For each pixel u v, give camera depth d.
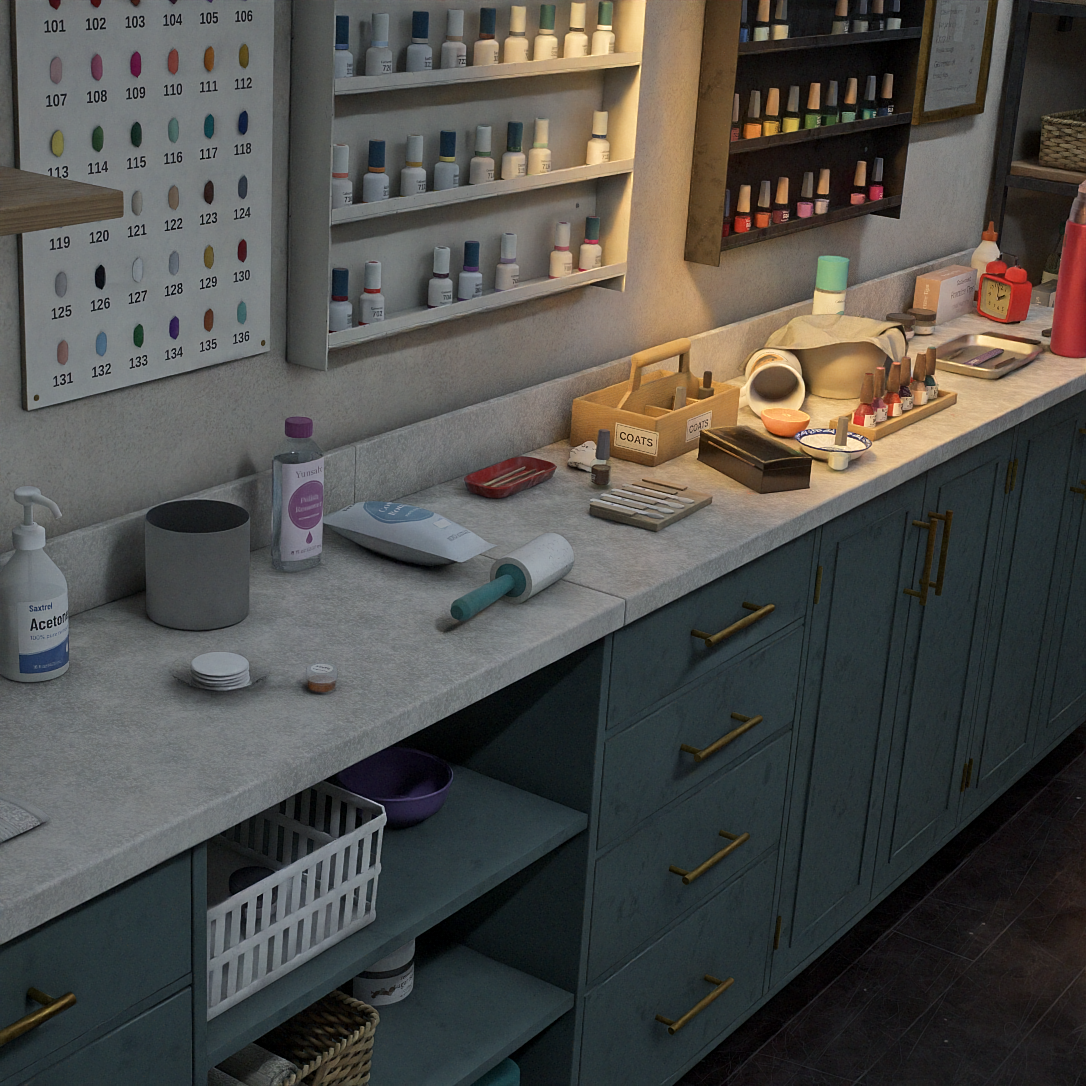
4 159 1.880
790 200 3.221
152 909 1.693
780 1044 2.966
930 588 3.045
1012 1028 3.043
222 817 1.710
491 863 2.188
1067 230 3.387
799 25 3.101
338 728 1.850
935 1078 2.906
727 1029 2.812
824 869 2.969
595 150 2.651
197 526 2.123
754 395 2.972
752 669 2.580
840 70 3.255
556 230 2.638
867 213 3.475
